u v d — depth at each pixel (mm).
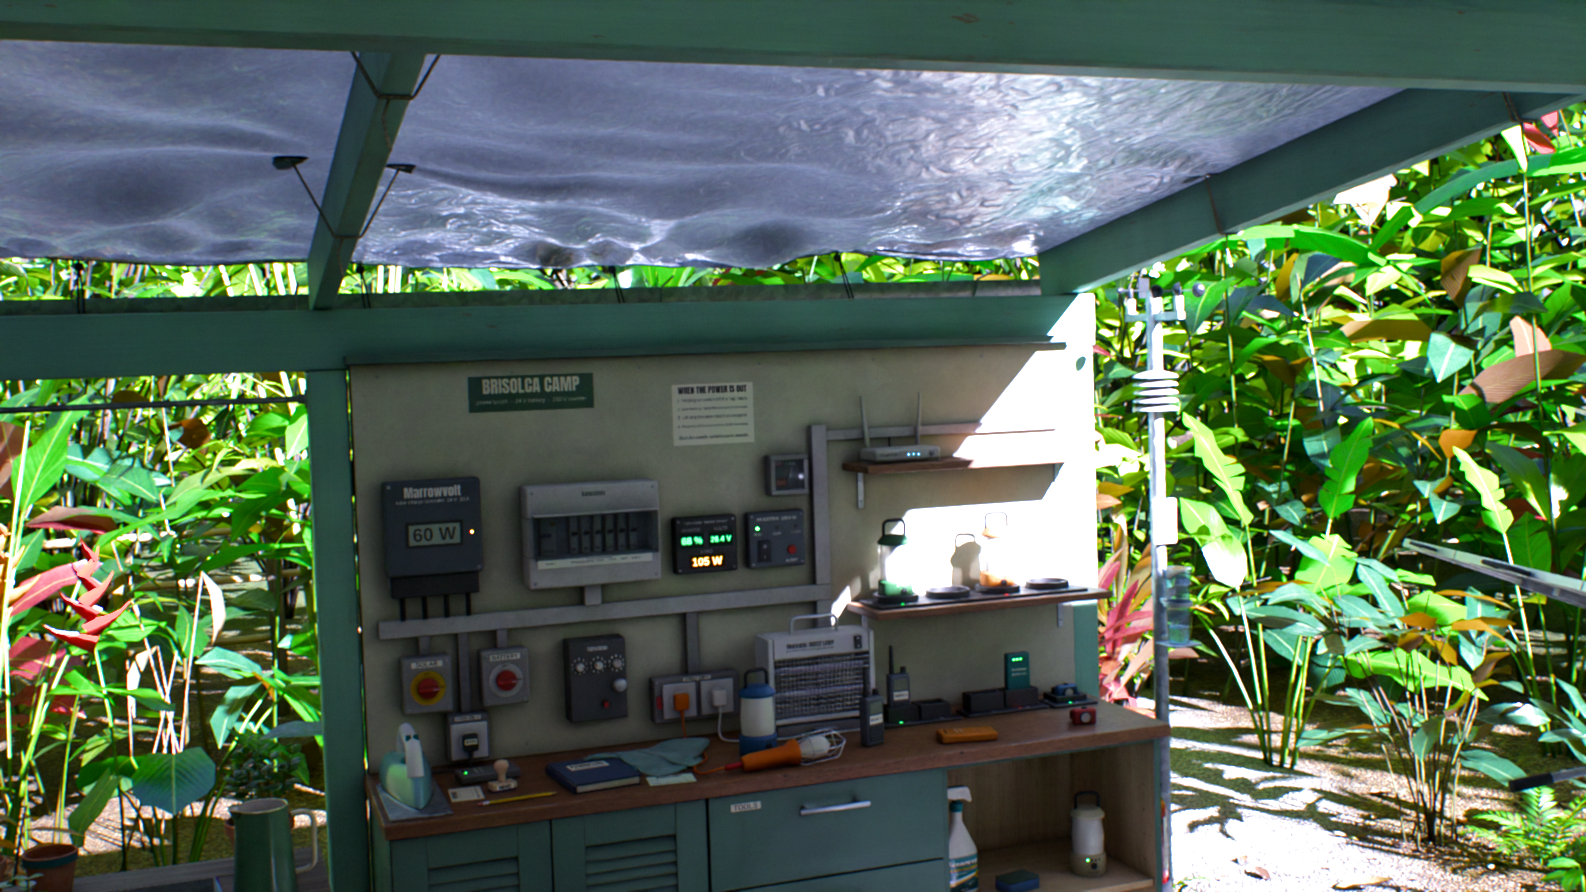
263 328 3596
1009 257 4441
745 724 3719
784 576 4039
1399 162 3107
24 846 6665
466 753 3720
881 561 4026
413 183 3140
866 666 3984
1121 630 6073
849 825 3661
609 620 3884
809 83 2489
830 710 4034
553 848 3420
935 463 3987
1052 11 1812
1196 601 7558
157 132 2624
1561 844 5958
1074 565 4345
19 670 6365
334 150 2912
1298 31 1931
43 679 6413
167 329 3526
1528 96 2800
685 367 3926
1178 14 1871
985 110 2710
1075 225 4044
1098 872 4022
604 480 3865
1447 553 4166
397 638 3708
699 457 3948
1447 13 2008
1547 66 2068
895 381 4125
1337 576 6933
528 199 3136
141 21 1480
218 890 3199
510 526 3790
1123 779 4104
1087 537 4356
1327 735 6482
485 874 3374
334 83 2515
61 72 2220
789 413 4026
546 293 3995
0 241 3276
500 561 3785
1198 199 3735
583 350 3796
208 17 1500
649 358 3893
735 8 1681
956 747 3773
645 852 3496
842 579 4095
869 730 3798
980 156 2983
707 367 3946
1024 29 1801
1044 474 4289
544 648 3830
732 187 3213
